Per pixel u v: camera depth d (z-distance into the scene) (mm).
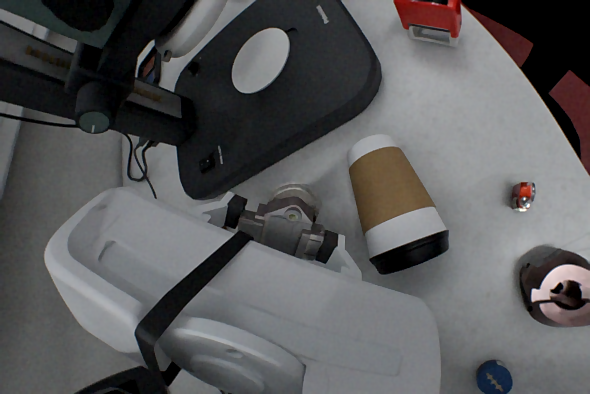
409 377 89
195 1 181
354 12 281
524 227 174
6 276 288
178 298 78
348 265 152
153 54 576
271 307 102
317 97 254
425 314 125
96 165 519
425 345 107
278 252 132
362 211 198
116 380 155
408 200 177
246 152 295
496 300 177
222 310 95
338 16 254
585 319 114
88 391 139
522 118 181
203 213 145
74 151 470
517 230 177
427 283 211
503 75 192
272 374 77
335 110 243
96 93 182
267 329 95
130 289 79
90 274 69
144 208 119
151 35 175
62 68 185
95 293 65
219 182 315
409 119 237
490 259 186
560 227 155
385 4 261
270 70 290
